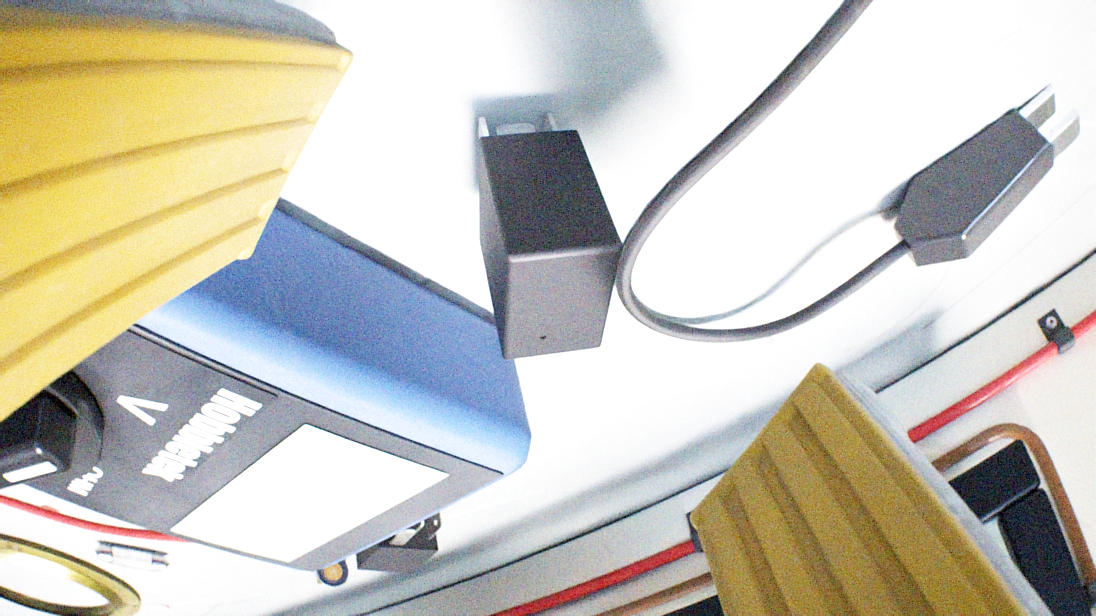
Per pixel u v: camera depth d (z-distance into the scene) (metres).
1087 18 0.108
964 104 0.127
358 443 0.112
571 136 0.098
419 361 0.118
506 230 0.085
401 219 0.122
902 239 0.141
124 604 0.255
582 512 0.257
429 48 0.096
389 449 0.116
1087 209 0.175
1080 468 0.175
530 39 0.098
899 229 0.141
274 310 0.095
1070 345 0.190
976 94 0.125
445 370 0.122
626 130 0.117
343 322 0.107
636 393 0.191
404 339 0.118
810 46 0.107
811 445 0.065
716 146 0.121
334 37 0.056
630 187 0.128
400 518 0.141
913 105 0.125
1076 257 0.200
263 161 0.055
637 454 0.225
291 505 0.126
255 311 0.091
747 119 0.117
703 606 0.188
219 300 0.087
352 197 0.115
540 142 0.097
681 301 0.161
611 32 0.100
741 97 0.116
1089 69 0.122
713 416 0.216
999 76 0.121
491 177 0.091
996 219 0.130
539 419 0.191
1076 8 0.106
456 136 0.110
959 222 0.131
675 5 0.098
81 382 0.082
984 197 0.128
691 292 0.159
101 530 0.189
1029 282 0.204
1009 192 0.126
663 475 0.246
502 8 0.093
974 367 0.215
